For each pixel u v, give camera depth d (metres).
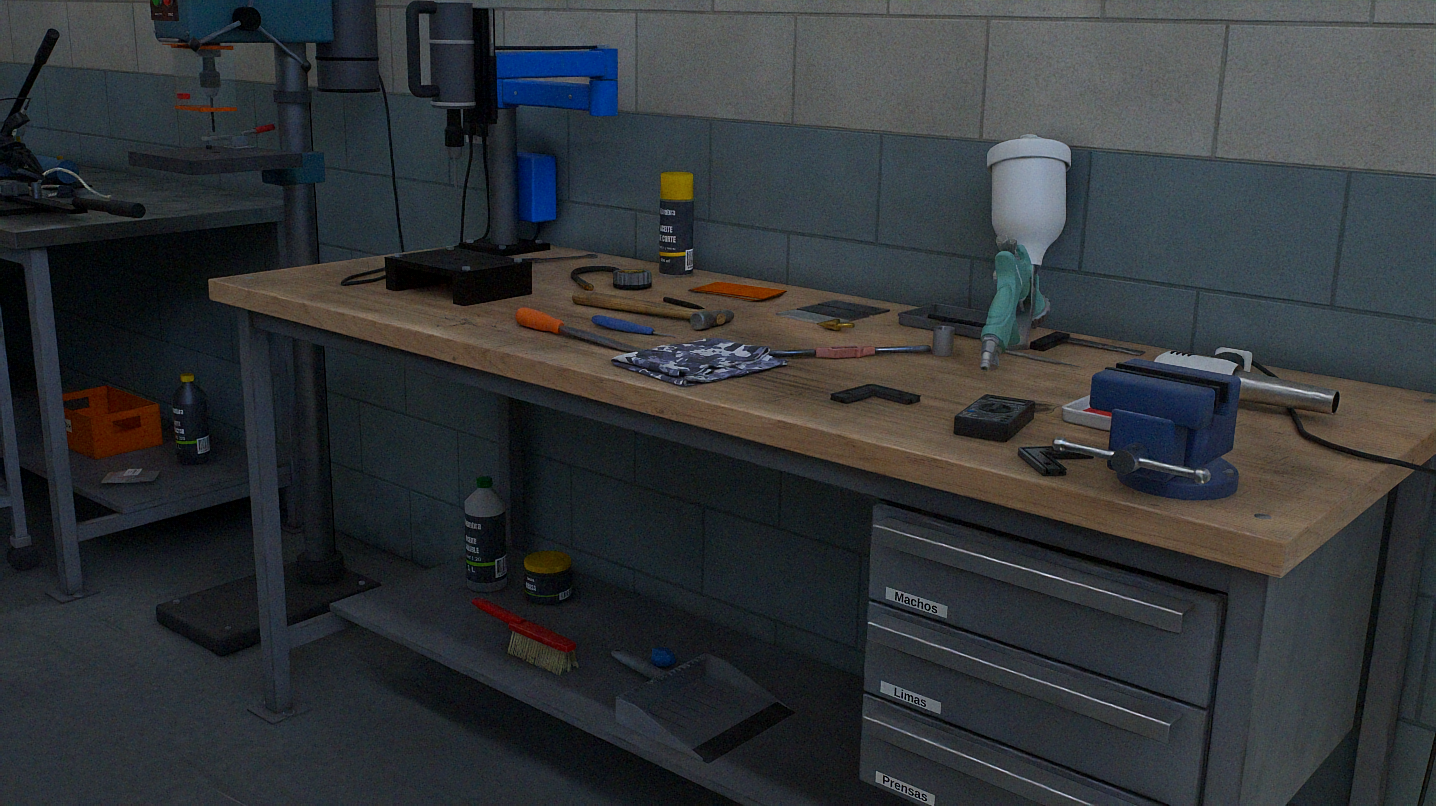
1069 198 2.295
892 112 2.481
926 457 1.667
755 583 2.909
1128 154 2.216
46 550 3.716
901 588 1.765
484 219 3.243
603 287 2.640
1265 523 1.457
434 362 2.323
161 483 3.681
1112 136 2.228
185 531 3.870
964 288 2.454
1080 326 2.325
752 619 2.934
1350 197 2.015
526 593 2.989
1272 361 2.131
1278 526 1.449
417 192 3.383
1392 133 1.963
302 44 3.118
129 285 4.391
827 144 2.584
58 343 4.790
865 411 1.843
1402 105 1.948
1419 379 2.001
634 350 2.125
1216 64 2.101
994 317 2.037
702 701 2.562
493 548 3.008
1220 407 1.493
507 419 3.216
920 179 2.470
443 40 2.419
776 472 2.814
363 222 3.545
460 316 2.365
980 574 1.645
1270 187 2.084
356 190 3.538
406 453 3.613
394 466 3.658
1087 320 2.315
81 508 4.030
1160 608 1.504
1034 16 2.274
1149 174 2.200
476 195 3.245
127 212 3.145
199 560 3.670
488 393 3.353
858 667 2.773
